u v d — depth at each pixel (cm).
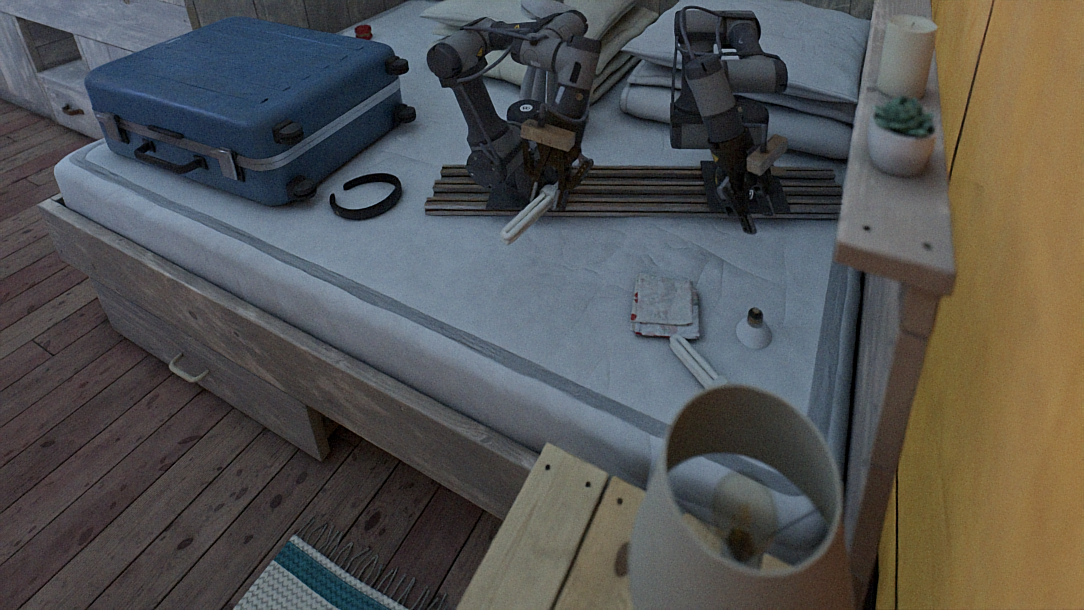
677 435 60.1
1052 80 56.8
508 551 72.7
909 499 94.6
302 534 123.9
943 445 78.2
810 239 128.5
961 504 66.0
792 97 156.9
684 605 48.3
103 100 148.9
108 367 160.1
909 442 102.0
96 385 155.4
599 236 129.8
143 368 159.8
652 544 52.2
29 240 204.8
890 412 60.0
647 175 145.4
